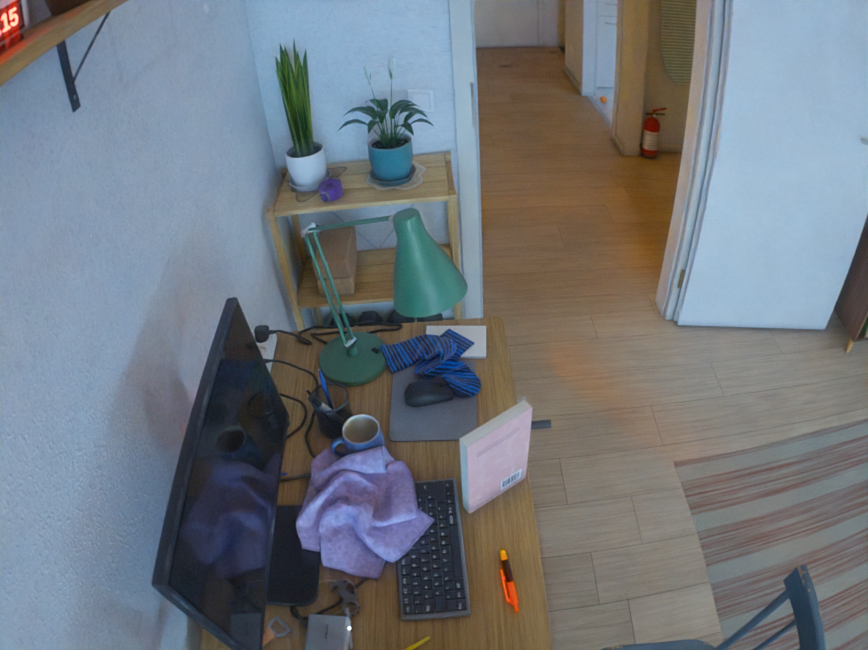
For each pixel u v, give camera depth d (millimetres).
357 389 1389
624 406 2219
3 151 556
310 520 1108
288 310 2086
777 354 2337
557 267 2854
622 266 2835
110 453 826
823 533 1676
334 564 1051
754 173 1942
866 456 1870
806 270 2199
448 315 2502
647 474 1987
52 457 660
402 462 1207
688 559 1722
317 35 1671
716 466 1967
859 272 2115
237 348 968
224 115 1448
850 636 1339
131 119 929
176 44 1098
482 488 1100
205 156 1321
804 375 2232
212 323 1347
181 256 1180
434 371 1371
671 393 2243
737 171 1951
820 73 1590
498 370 1405
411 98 1836
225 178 1468
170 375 1093
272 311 1879
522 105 4332
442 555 1053
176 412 1105
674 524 1827
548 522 1892
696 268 2285
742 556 1686
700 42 1734
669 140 3673
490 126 4061
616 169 3543
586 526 1866
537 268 2857
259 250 1767
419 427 1294
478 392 1355
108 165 857
